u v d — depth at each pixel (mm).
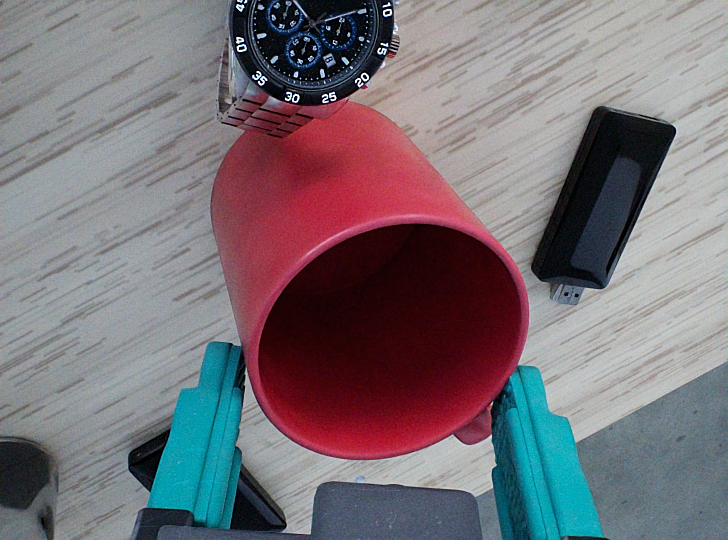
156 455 338
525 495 212
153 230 303
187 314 323
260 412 355
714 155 354
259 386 228
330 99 221
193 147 292
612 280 372
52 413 328
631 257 368
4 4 255
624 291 377
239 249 247
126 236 301
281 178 250
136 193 294
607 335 387
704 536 2113
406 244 328
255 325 219
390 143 265
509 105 317
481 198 333
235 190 270
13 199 284
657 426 1867
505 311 253
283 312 310
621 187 334
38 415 327
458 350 274
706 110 342
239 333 239
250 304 225
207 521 194
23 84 267
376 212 216
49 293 304
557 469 217
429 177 248
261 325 218
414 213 216
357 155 249
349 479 387
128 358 325
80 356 319
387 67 297
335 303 325
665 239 369
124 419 338
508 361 250
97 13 263
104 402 332
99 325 315
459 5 293
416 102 306
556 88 319
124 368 327
